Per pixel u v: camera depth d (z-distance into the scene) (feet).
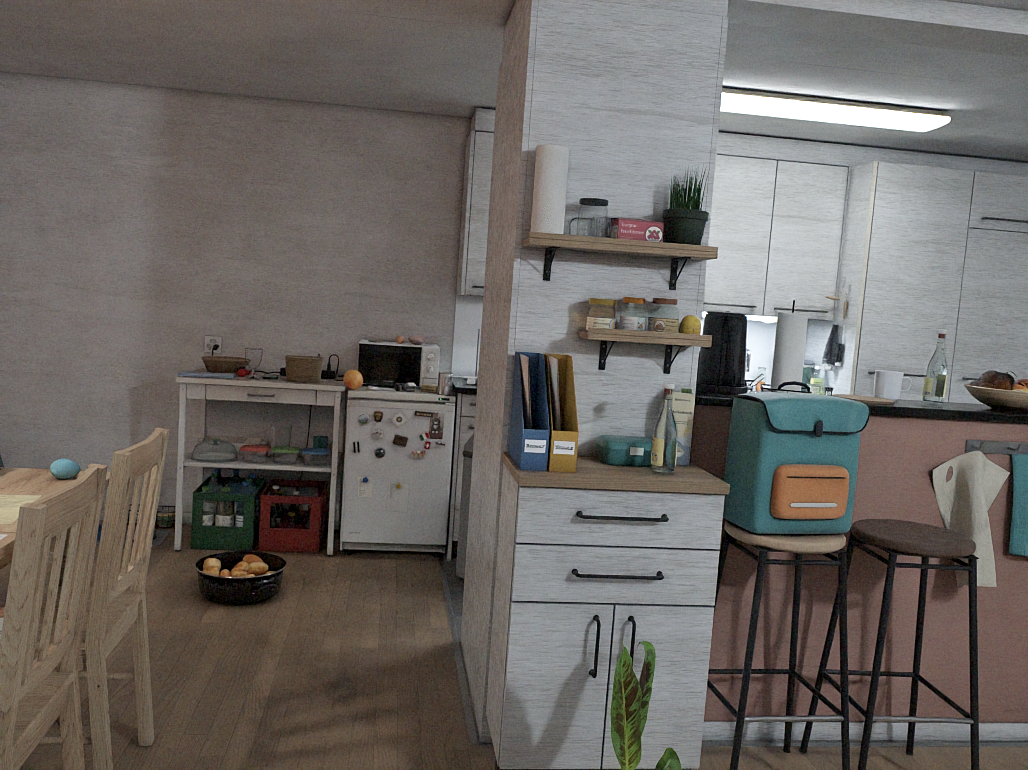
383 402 14.373
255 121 15.574
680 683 7.859
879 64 11.056
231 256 15.745
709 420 8.886
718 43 8.441
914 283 15.468
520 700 7.678
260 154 15.639
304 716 9.120
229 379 14.198
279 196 15.751
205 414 15.724
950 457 9.274
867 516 9.216
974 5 8.823
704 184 8.558
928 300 15.534
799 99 12.784
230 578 11.961
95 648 6.989
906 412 9.070
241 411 16.032
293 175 15.748
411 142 15.960
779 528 7.842
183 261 15.646
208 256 15.693
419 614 12.279
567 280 8.474
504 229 9.259
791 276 15.966
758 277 15.887
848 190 15.955
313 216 15.862
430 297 16.277
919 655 8.997
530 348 8.492
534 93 8.260
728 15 8.979
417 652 10.963
